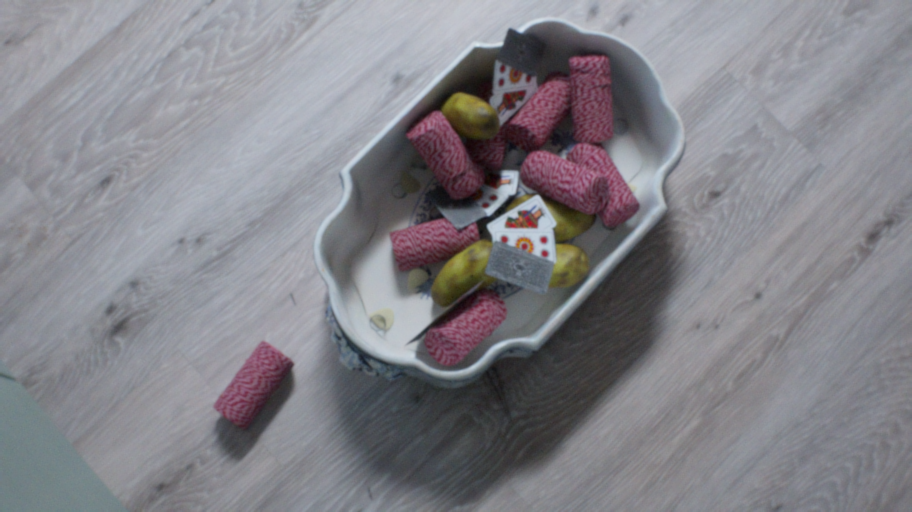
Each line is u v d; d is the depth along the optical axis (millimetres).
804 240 1417
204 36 1459
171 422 1355
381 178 1377
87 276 1390
